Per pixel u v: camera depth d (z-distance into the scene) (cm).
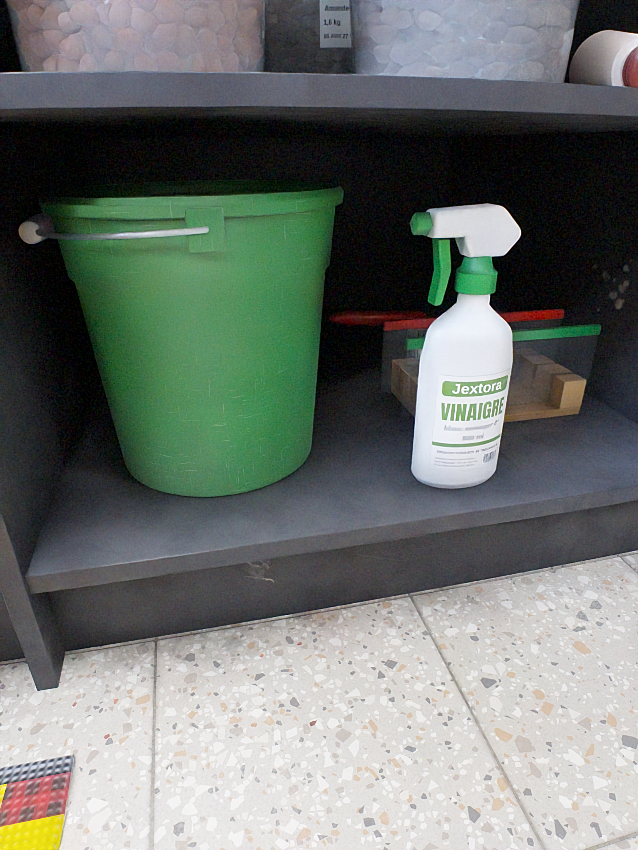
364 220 104.0
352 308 111.0
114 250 40.0
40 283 55.4
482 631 52.3
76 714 44.5
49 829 36.1
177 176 93.6
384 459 57.6
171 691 46.6
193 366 44.5
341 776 40.0
